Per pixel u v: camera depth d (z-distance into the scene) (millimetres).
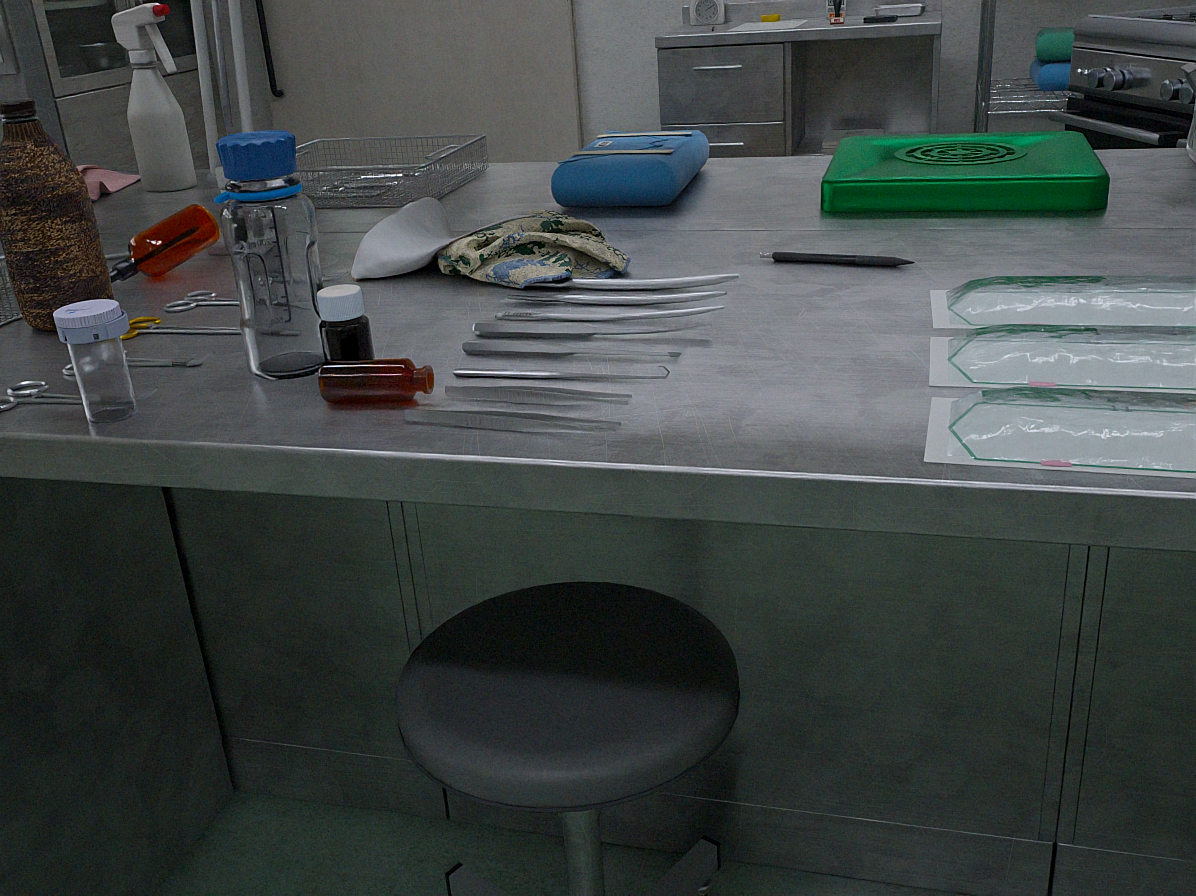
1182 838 1346
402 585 1501
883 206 1220
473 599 1480
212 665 1651
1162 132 2554
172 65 1578
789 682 1403
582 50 4270
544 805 986
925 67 3853
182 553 1580
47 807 1353
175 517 1558
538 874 1543
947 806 1415
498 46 4282
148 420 801
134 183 1722
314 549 1516
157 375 889
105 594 1434
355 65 4458
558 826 1598
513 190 1471
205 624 1622
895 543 1292
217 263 1216
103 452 780
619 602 1206
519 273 1034
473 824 1640
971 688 1340
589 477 687
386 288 1077
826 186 1231
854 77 3924
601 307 974
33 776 1329
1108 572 1240
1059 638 1287
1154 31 2592
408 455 717
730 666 1105
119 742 1472
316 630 1572
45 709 1343
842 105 3970
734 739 1459
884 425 706
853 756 1422
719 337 881
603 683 1076
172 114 1600
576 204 1336
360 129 4558
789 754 1446
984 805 1400
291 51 4504
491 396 788
